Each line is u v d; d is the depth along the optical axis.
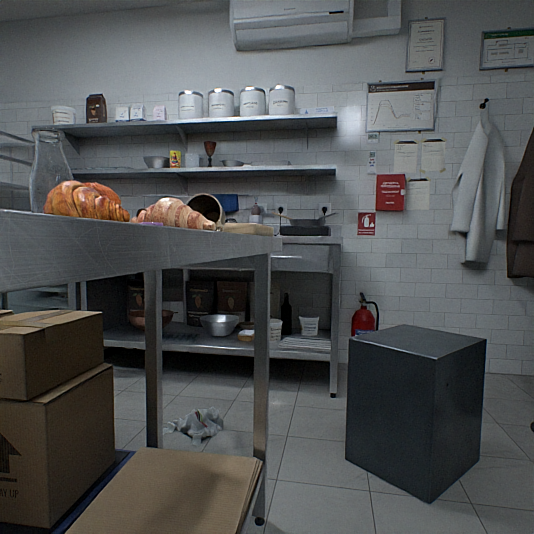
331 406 2.072
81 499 1.047
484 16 2.494
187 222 0.639
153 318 1.196
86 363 1.121
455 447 1.404
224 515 0.894
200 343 2.355
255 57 2.767
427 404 1.289
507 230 2.537
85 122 3.034
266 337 1.137
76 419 1.030
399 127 2.624
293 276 2.840
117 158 3.011
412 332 1.618
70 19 2.991
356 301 2.774
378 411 1.432
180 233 0.397
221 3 2.780
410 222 2.669
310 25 2.536
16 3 2.855
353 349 1.505
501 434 1.790
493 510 1.276
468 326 2.655
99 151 3.033
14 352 0.909
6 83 3.129
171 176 2.865
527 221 2.412
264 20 2.545
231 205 2.825
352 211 2.731
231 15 2.577
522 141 2.511
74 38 2.997
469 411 1.466
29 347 0.918
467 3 2.506
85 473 1.075
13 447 0.936
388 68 2.618
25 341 0.907
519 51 2.465
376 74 2.634
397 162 2.652
